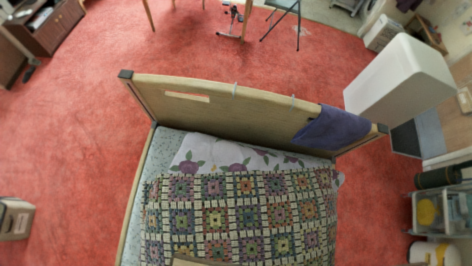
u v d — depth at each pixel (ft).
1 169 3.591
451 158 4.198
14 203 2.898
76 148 4.250
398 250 4.158
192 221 1.871
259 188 2.128
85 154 4.236
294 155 2.792
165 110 2.571
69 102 4.698
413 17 5.320
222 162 2.257
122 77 1.850
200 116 2.569
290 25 6.918
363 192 4.728
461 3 3.704
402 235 4.335
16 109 4.337
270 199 2.068
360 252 4.096
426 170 5.101
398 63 3.327
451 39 4.371
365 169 4.993
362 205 4.586
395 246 4.200
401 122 4.663
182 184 2.026
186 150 2.257
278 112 2.102
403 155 5.349
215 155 2.271
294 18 7.156
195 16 6.532
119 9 6.446
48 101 4.612
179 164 2.180
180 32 6.122
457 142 4.094
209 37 6.143
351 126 1.950
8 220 2.625
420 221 3.931
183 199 1.943
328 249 1.965
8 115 4.214
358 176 4.889
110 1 6.652
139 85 1.972
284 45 6.396
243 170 2.258
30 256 2.992
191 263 1.200
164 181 2.027
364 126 1.951
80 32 5.808
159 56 5.630
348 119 1.917
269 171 2.276
